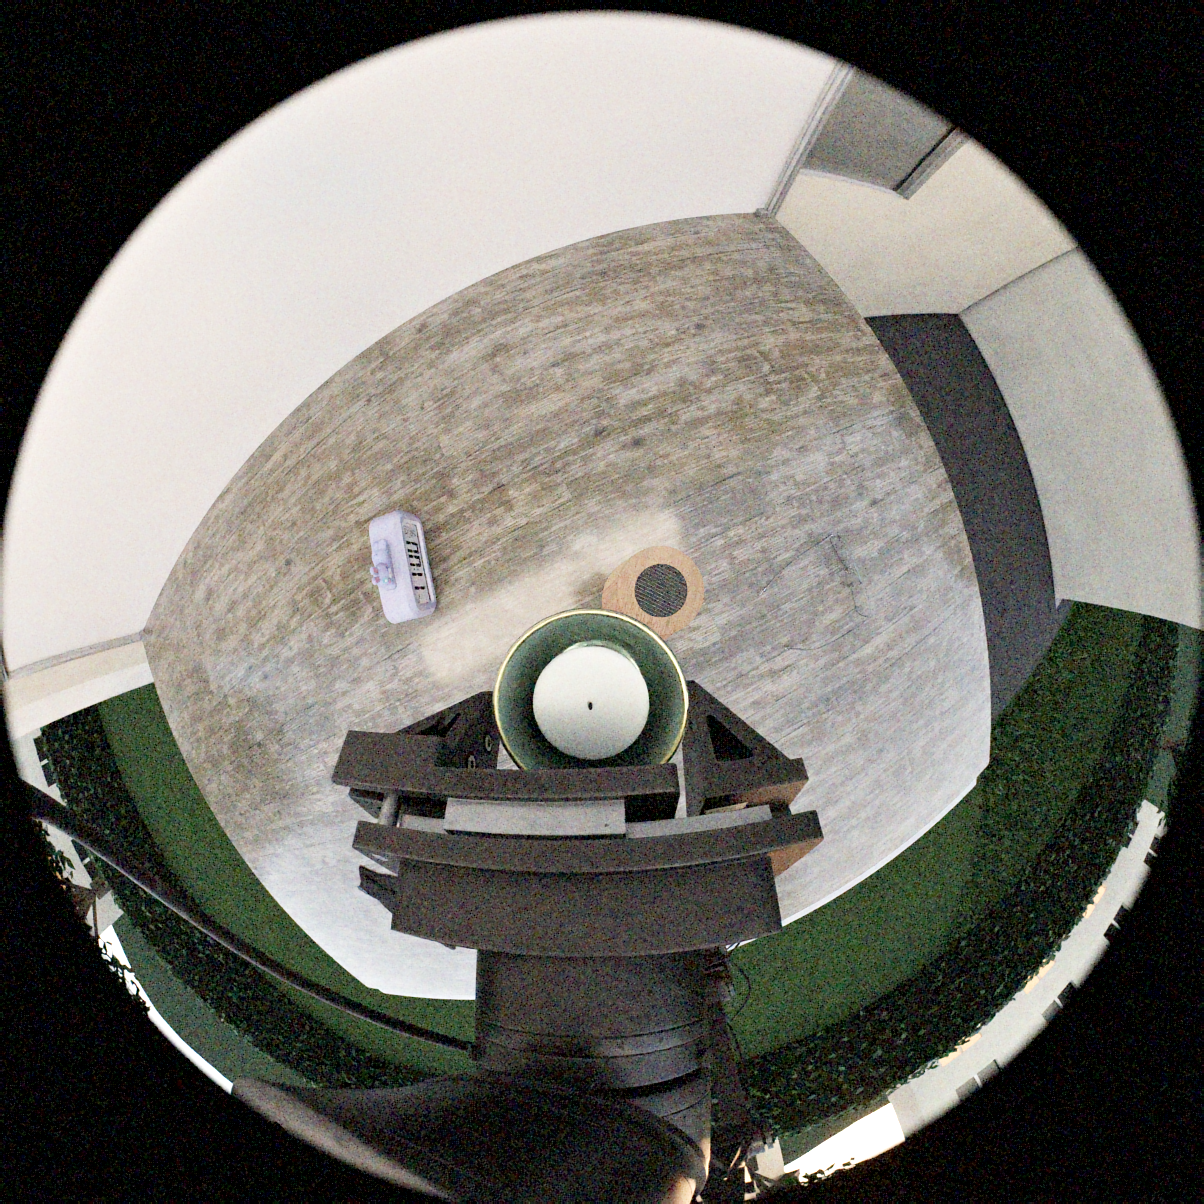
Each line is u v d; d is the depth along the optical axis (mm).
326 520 494
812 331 451
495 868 66
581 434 481
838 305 440
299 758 544
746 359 463
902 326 1128
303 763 545
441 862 66
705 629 510
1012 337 748
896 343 1147
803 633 510
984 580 1280
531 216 338
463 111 95
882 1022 1450
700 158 255
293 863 585
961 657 514
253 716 537
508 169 226
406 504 492
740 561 499
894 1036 1125
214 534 494
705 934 55
